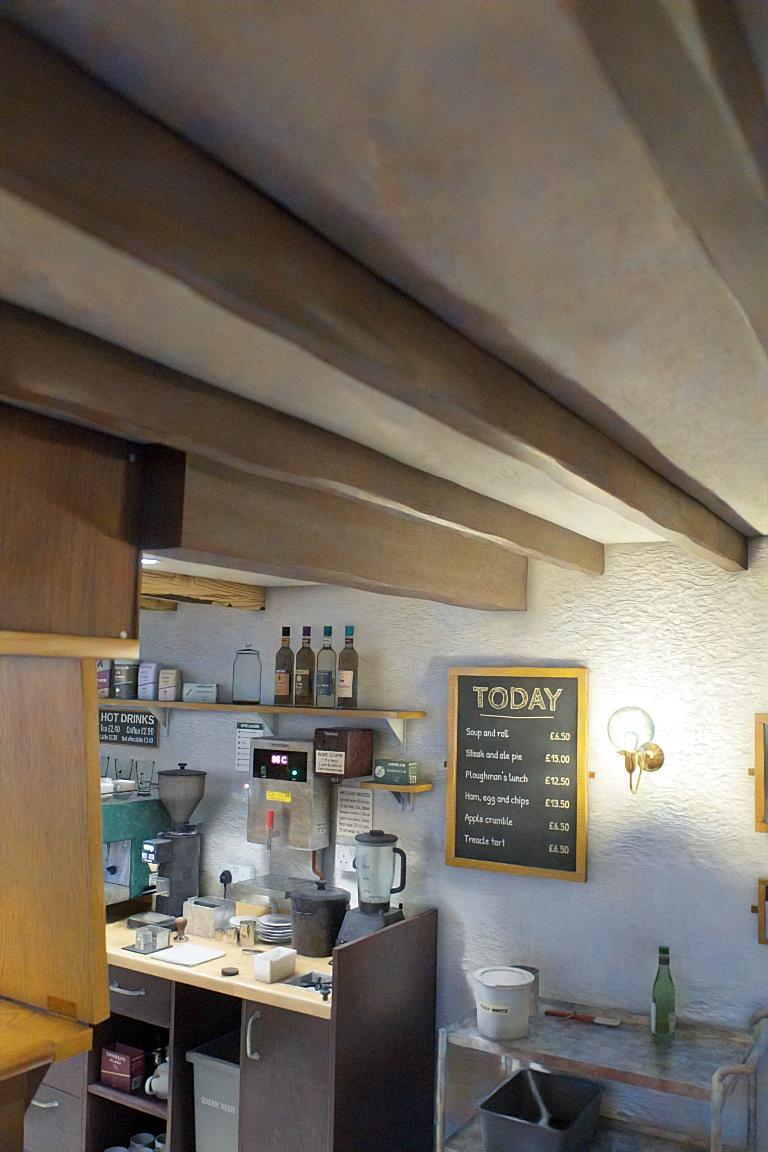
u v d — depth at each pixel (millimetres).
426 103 749
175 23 657
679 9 491
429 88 729
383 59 693
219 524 1916
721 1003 2796
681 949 2873
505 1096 2851
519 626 3255
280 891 3366
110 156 730
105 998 1996
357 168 849
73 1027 1962
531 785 3161
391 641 3507
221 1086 3068
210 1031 3259
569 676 3117
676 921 2890
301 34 666
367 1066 2880
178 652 4038
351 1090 2802
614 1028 2808
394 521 2507
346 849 3471
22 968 2085
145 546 1870
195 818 3900
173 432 1423
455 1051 3214
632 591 3067
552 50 679
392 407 1612
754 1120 2670
